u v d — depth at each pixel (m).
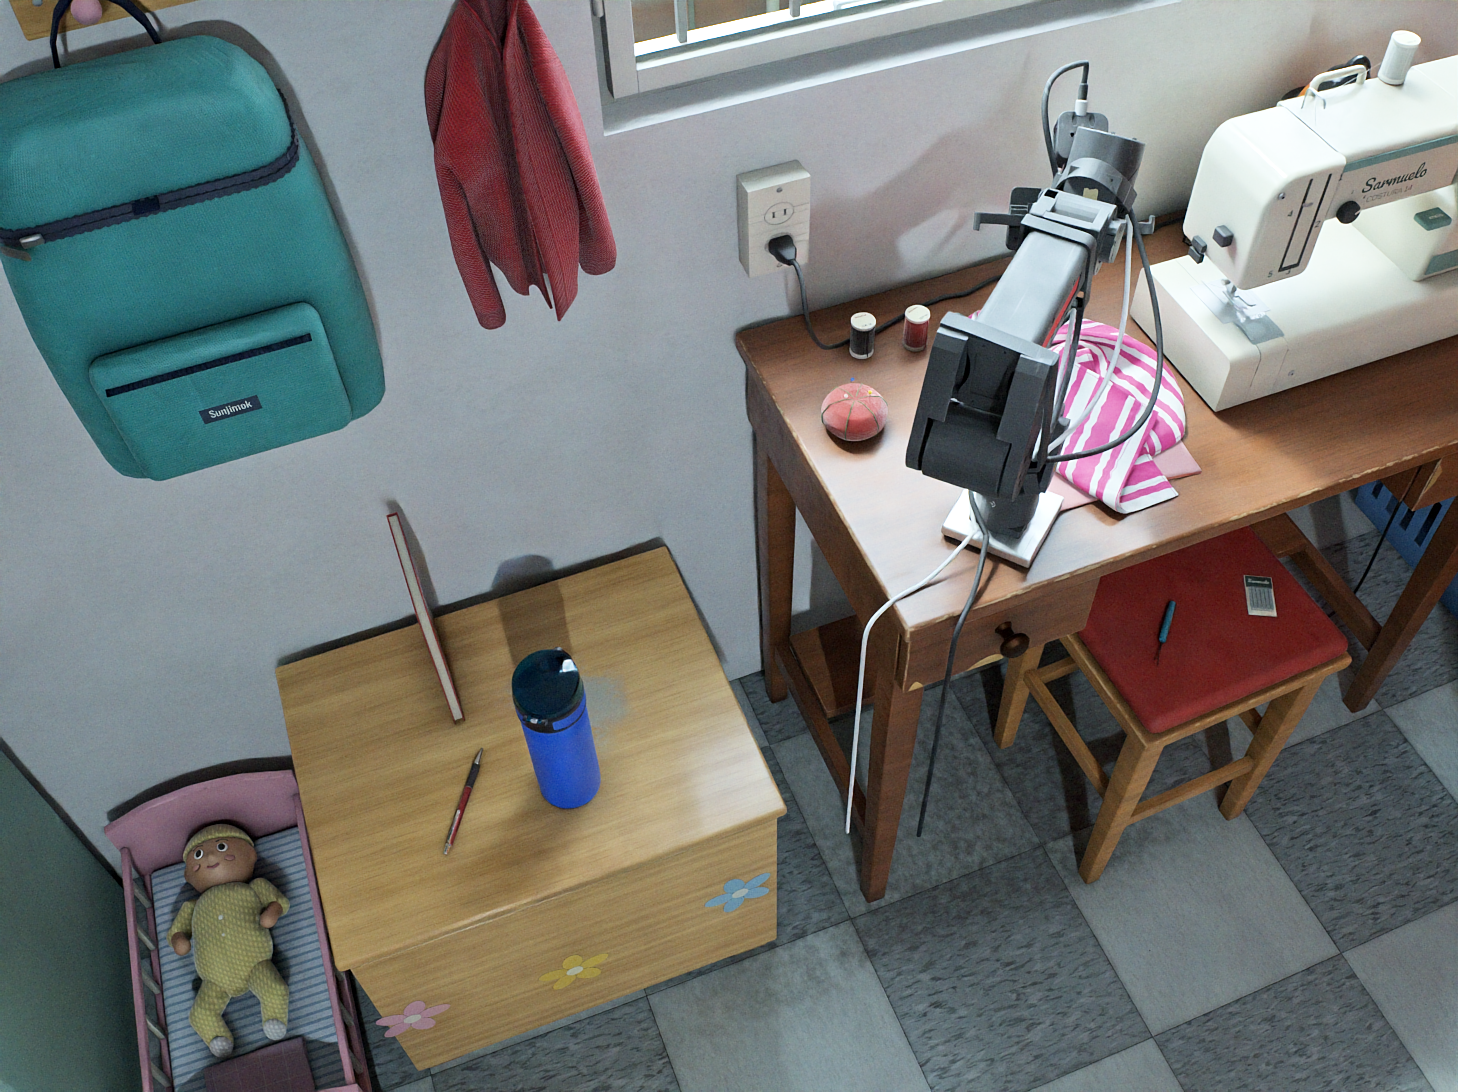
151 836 1.766
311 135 1.183
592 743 1.450
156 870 1.816
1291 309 1.402
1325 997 1.748
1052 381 0.954
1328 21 1.524
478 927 1.464
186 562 1.505
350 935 1.415
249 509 1.481
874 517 1.341
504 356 1.454
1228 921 1.822
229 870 1.733
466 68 1.110
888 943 1.823
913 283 1.567
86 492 1.380
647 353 1.528
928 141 1.446
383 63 1.158
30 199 0.945
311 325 1.089
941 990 1.778
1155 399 1.126
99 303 1.029
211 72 0.952
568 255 1.269
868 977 1.793
